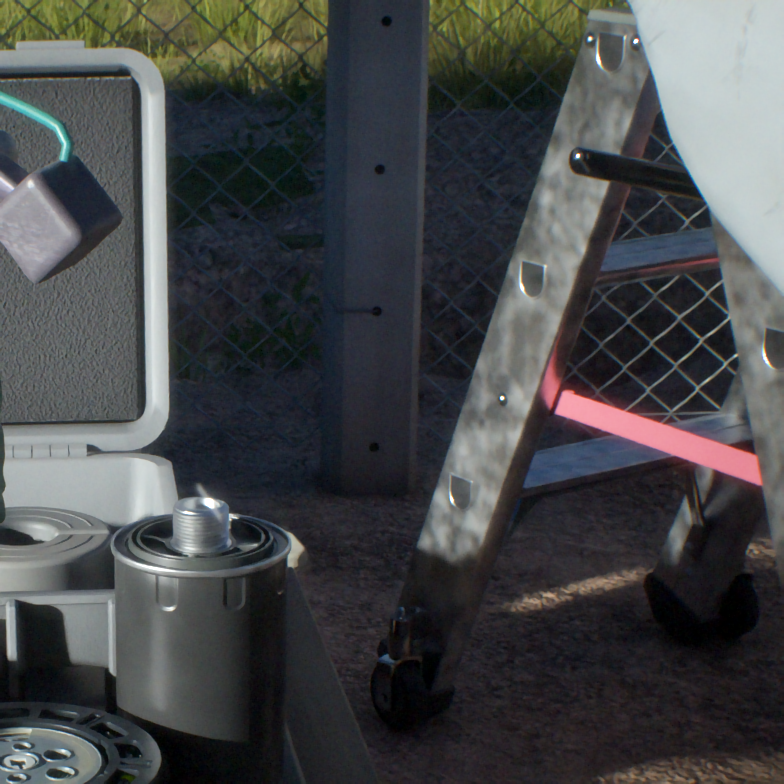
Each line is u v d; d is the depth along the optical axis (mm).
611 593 2763
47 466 1267
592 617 2689
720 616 2584
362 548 2934
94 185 608
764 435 1900
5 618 1070
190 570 948
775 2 401
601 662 2558
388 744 2360
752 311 1885
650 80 1945
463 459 2266
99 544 1161
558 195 2068
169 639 957
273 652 972
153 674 967
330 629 2669
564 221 2068
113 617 1056
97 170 1265
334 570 2858
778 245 413
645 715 2417
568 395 2158
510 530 2345
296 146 4808
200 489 3179
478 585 2306
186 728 969
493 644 2615
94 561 1154
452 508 2297
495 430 2213
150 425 1274
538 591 2775
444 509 2309
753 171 413
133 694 980
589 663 2556
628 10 1968
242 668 962
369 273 3033
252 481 3209
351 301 3045
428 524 2337
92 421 1302
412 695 2350
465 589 2304
